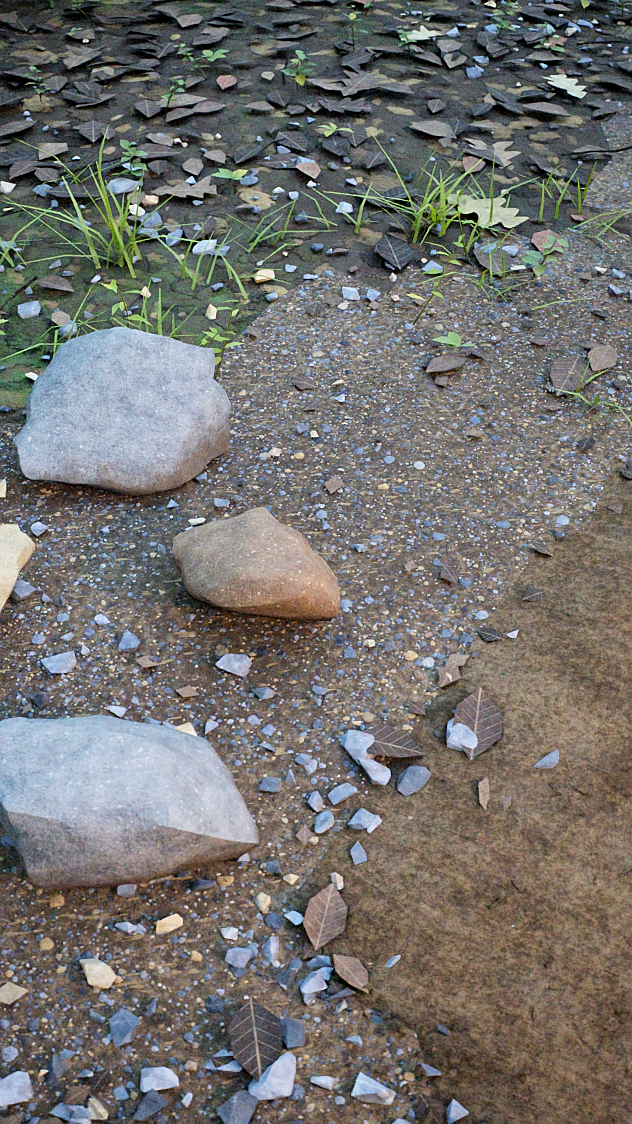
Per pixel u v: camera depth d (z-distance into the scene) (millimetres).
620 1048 584
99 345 882
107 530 877
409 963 622
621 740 733
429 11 1750
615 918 641
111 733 624
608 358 1048
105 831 597
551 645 796
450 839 680
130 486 884
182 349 886
